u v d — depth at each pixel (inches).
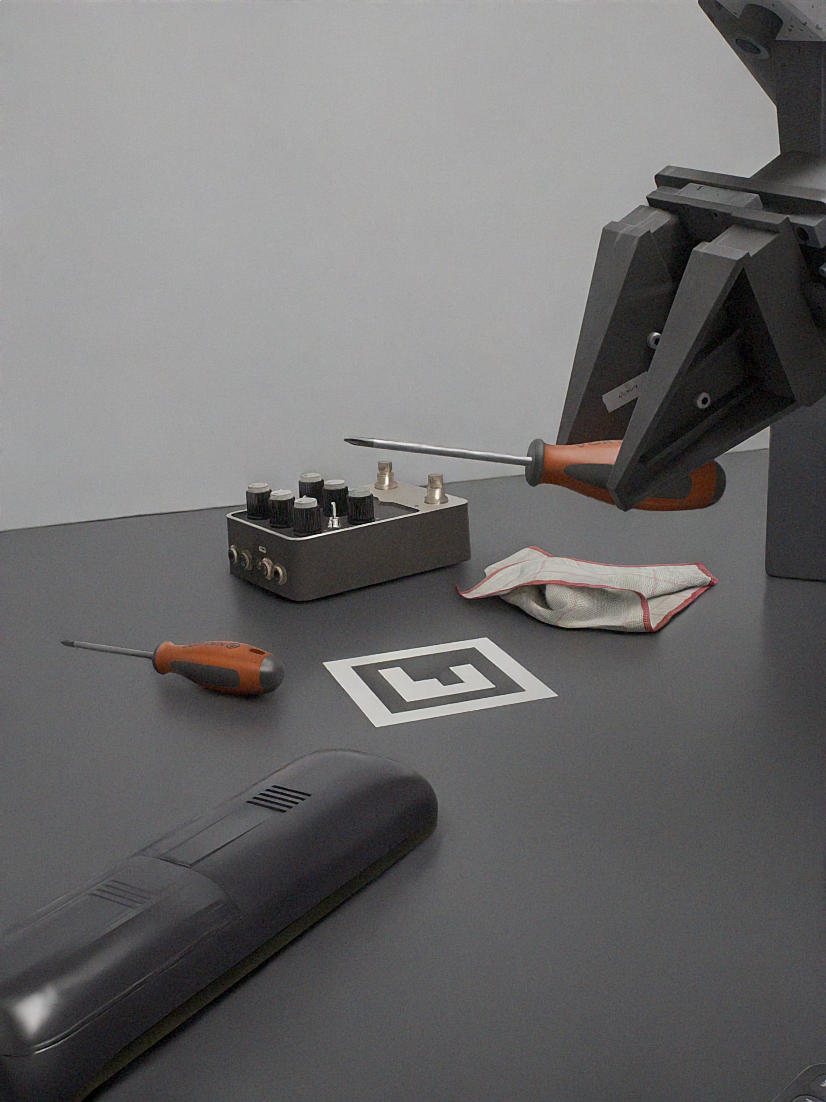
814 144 19.97
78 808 23.49
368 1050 16.84
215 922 17.82
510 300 44.62
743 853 21.14
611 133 44.19
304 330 42.90
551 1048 16.74
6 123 38.90
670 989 17.82
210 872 18.47
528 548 35.89
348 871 20.04
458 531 36.07
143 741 26.11
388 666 29.41
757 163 45.93
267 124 40.99
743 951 18.59
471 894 20.28
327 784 21.01
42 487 41.77
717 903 19.79
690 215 20.36
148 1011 16.64
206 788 24.05
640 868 20.82
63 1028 15.69
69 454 41.75
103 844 22.21
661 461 20.07
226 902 18.12
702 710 26.53
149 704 27.89
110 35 39.11
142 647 31.20
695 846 21.41
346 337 43.34
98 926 17.11
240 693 28.01
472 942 19.05
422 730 26.11
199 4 39.60
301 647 30.80
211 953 17.60
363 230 42.64
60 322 40.70
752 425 19.80
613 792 23.31
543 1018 17.33
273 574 33.91
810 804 22.62
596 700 27.20
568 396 21.07
